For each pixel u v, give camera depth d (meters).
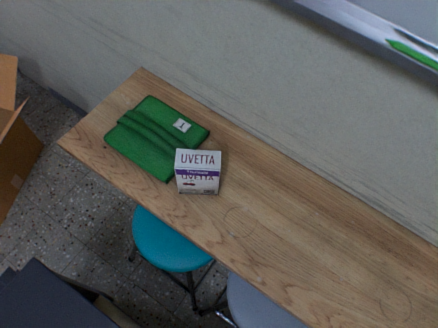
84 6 0.969
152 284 1.469
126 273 1.483
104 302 1.212
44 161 1.698
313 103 0.714
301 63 0.652
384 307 0.761
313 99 0.706
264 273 0.779
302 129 0.802
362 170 0.787
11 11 1.326
